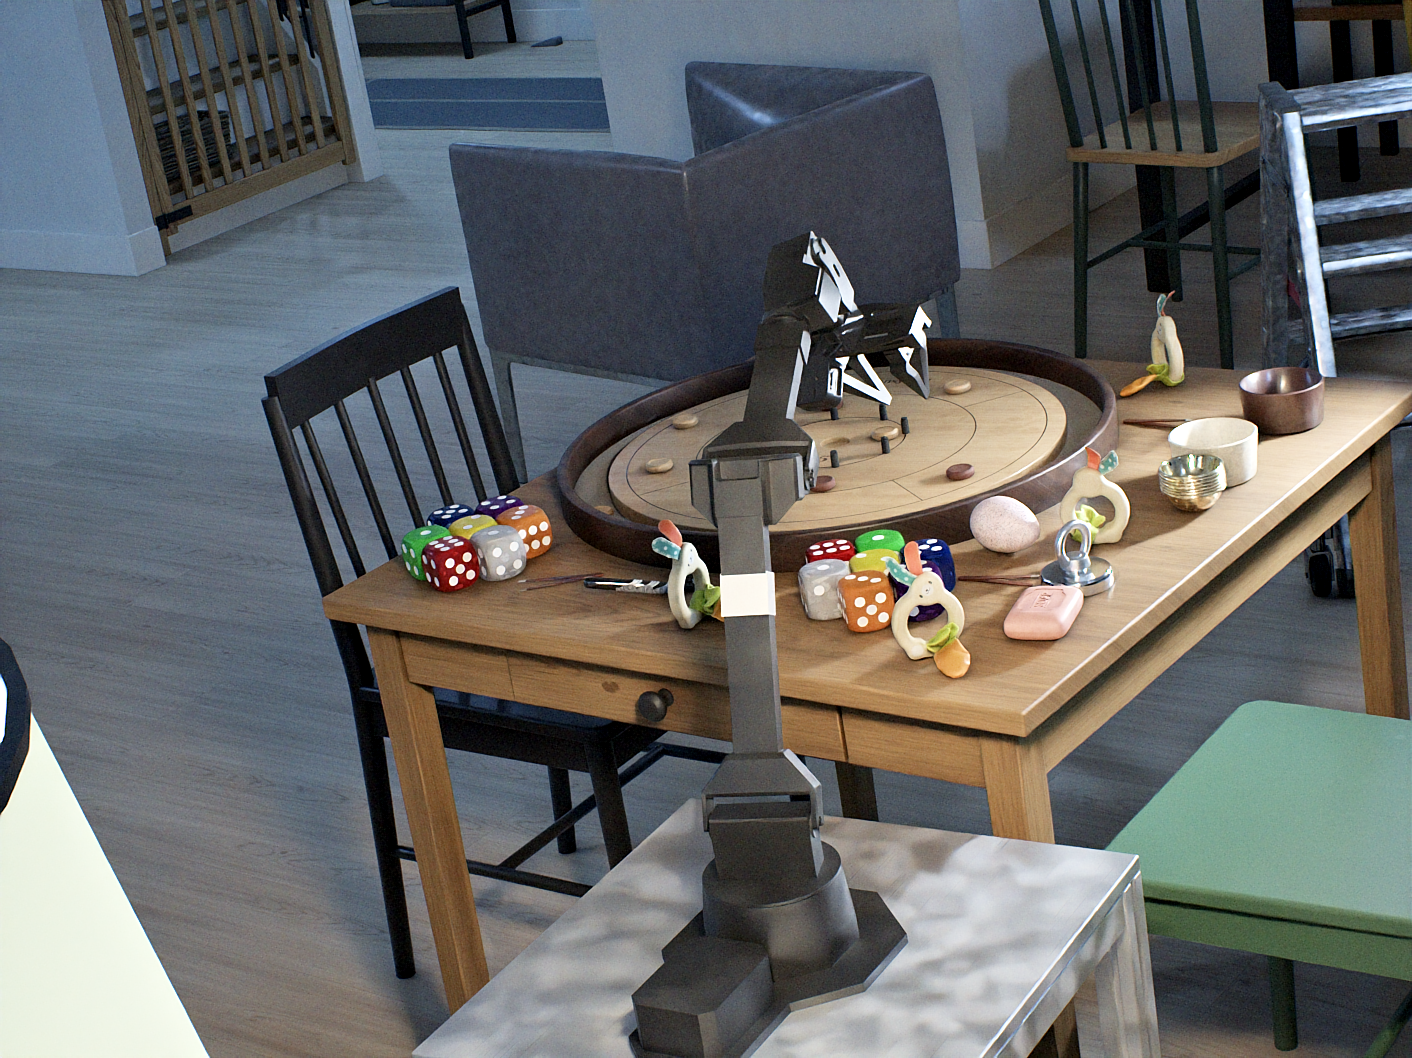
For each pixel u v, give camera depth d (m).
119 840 4.249
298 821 4.213
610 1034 2.293
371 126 8.449
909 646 2.614
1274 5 6.398
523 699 2.939
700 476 2.343
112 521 5.725
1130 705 4.141
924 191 5.252
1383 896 2.626
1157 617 2.667
